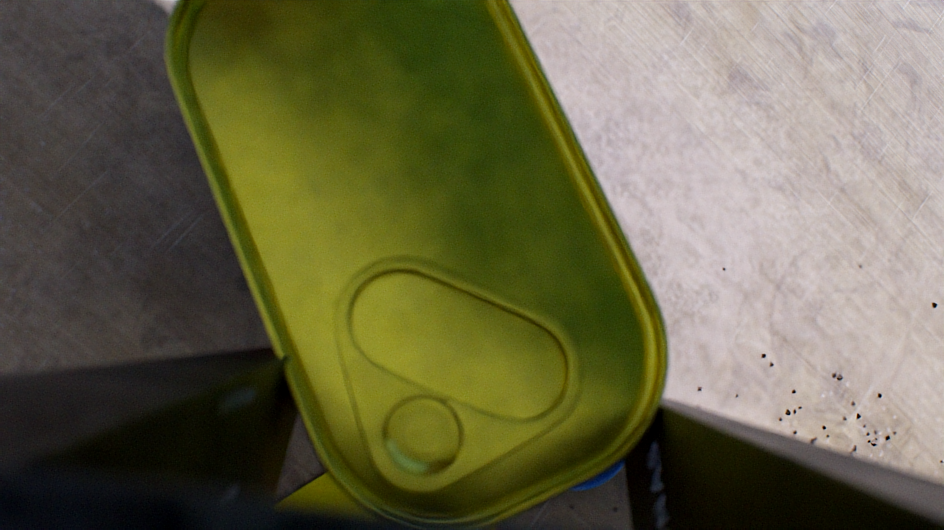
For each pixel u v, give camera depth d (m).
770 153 0.287
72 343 0.218
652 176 0.273
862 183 0.298
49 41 0.222
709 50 0.283
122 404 0.057
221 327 0.230
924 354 0.300
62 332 0.218
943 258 0.306
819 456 0.082
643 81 0.275
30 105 0.220
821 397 0.285
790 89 0.292
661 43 0.278
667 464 0.113
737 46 0.286
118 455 0.051
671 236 0.273
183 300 0.227
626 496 0.261
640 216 0.270
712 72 0.283
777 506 0.079
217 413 0.077
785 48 0.292
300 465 0.233
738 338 0.278
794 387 0.283
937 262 0.305
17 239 0.216
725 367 0.275
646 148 0.273
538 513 0.252
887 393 0.294
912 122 0.307
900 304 0.298
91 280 0.221
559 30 0.267
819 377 0.286
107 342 0.221
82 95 0.224
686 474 0.105
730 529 0.089
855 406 0.289
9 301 0.215
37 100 0.220
